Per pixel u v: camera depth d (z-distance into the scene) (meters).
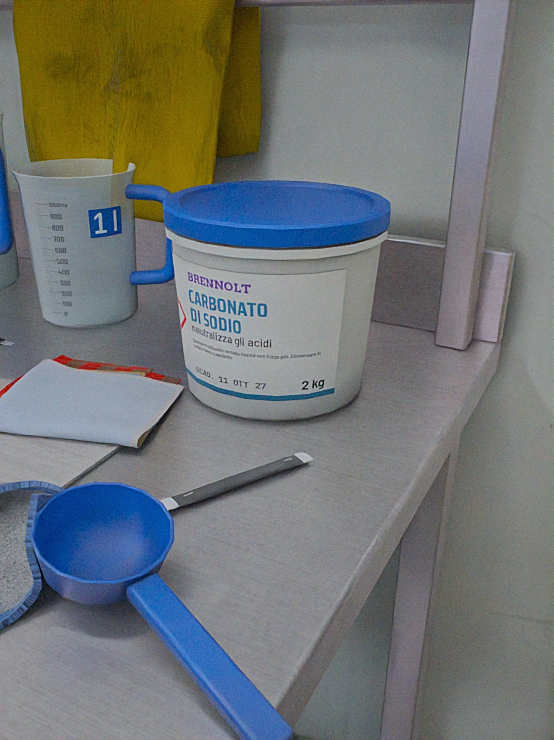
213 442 0.511
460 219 0.621
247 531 0.418
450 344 0.669
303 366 0.514
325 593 0.371
